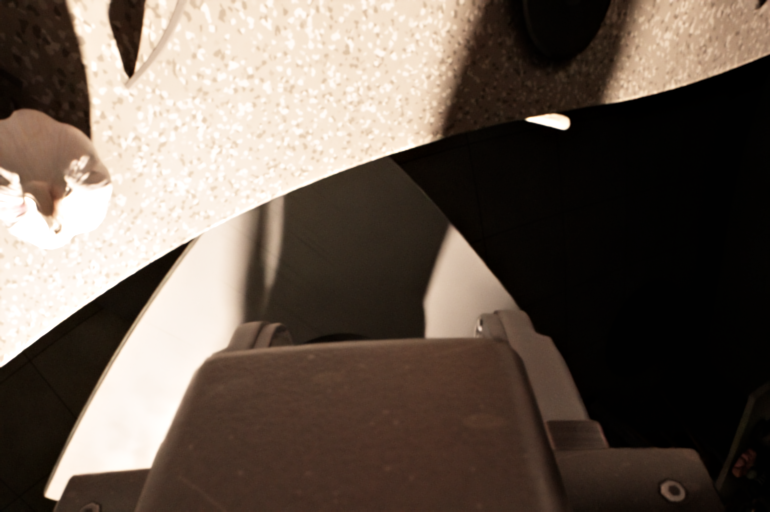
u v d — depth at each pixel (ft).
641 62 0.786
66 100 0.492
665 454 0.217
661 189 4.636
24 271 0.604
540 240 4.580
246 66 0.556
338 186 1.220
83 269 0.658
